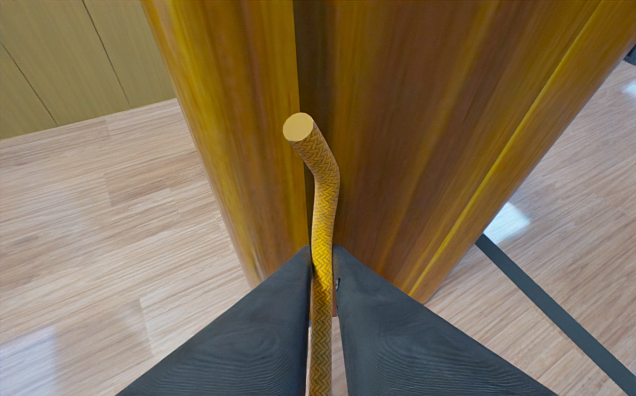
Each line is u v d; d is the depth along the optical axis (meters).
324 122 0.107
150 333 0.232
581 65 0.105
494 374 0.056
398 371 0.058
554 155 0.382
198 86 0.092
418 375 0.056
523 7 0.088
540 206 0.327
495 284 0.268
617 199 0.338
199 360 0.062
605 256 0.291
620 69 0.534
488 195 0.154
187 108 0.100
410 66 0.096
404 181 0.136
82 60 0.568
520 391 0.051
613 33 0.098
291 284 0.102
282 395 0.054
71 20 0.526
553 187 0.346
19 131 0.616
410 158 0.126
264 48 0.086
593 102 0.463
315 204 0.129
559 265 0.283
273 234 0.151
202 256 0.274
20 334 0.228
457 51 0.095
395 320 0.076
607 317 0.253
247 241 0.153
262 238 0.152
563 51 0.100
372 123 0.110
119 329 0.232
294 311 0.085
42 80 0.570
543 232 0.306
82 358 0.219
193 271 0.265
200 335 0.072
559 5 0.089
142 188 0.321
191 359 0.063
